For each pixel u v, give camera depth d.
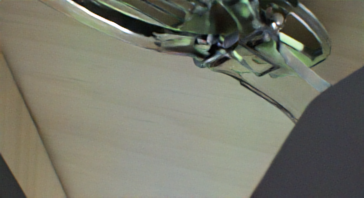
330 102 0.092
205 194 0.314
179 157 0.287
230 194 0.310
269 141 0.262
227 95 0.240
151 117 0.263
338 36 0.202
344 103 0.091
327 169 0.081
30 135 0.272
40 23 0.223
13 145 0.256
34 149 0.279
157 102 0.253
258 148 0.269
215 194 0.312
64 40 0.229
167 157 0.289
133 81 0.243
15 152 0.259
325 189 0.078
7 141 0.250
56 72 0.248
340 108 0.091
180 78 0.236
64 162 0.313
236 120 0.253
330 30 0.200
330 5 0.191
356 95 0.093
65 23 0.221
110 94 0.254
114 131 0.278
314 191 0.078
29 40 0.233
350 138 0.085
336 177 0.079
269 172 0.082
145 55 0.228
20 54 0.242
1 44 0.238
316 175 0.080
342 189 0.077
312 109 0.092
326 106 0.092
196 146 0.276
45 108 0.272
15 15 0.222
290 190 0.079
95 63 0.238
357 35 0.200
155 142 0.280
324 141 0.085
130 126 0.272
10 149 0.254
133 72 0.238
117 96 0.254
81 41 0.228
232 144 0.270
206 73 0.231
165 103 0.252
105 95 0.255
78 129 0.282
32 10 0.218
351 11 0.192
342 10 0.192
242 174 0.290
